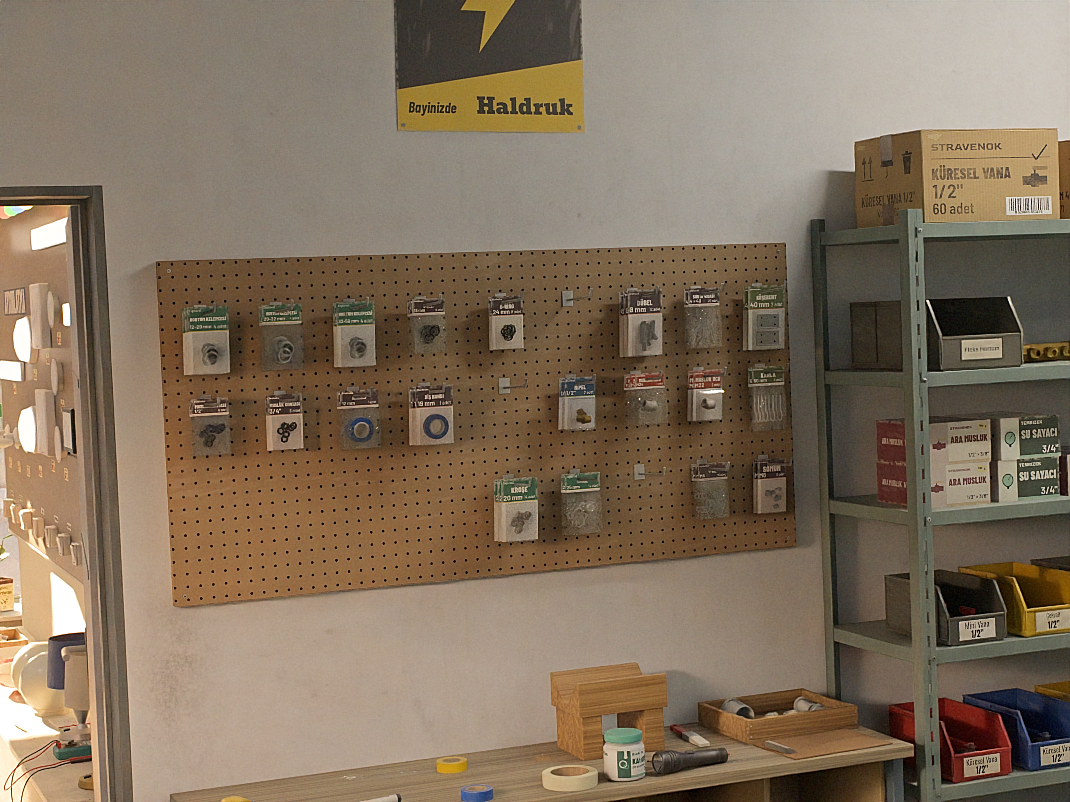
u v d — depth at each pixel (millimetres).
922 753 4022
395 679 3981
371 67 3925
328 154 3896
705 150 4219
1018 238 4415
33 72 3672
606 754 3760
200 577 3797
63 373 6238
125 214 3745
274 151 3853
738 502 4249
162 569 3791
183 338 3755
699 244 4220
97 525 3824
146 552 3778
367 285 3910
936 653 4016
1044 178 4139
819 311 4304
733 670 4282
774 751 3931
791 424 4294
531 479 3920
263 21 3838
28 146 3672
